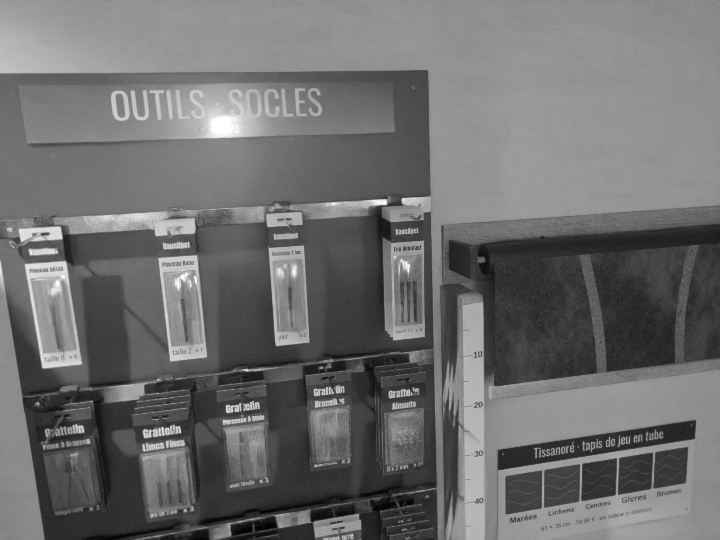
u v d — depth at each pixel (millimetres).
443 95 1088
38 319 942
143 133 966
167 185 994
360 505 1150
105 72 958
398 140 1068
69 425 952
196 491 1003
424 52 1066
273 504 1141
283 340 1023
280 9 999
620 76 1159
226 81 985
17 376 1011
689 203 1246
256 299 1062
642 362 1139
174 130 976
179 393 1005
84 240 981
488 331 1195
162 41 968
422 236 999
